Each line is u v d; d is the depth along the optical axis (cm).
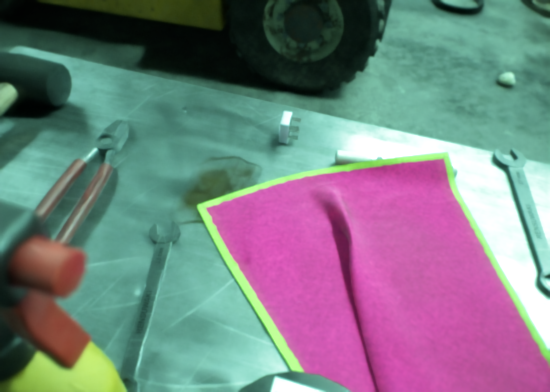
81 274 12.6
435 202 49.0
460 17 281.8
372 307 38.3
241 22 187.5
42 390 19.2
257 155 52.5
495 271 43.1
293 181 49.7
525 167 54.7
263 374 34.7
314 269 41.7
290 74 201.3
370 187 49.9
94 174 48.3
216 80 210.7
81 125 53.9
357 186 49.9
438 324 38.7
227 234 43.8
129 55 220.3
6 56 52.6
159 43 230.7
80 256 12.3
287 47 197.7
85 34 231.3
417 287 41.1
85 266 12.7
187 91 60.5
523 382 35.6
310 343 36.6
